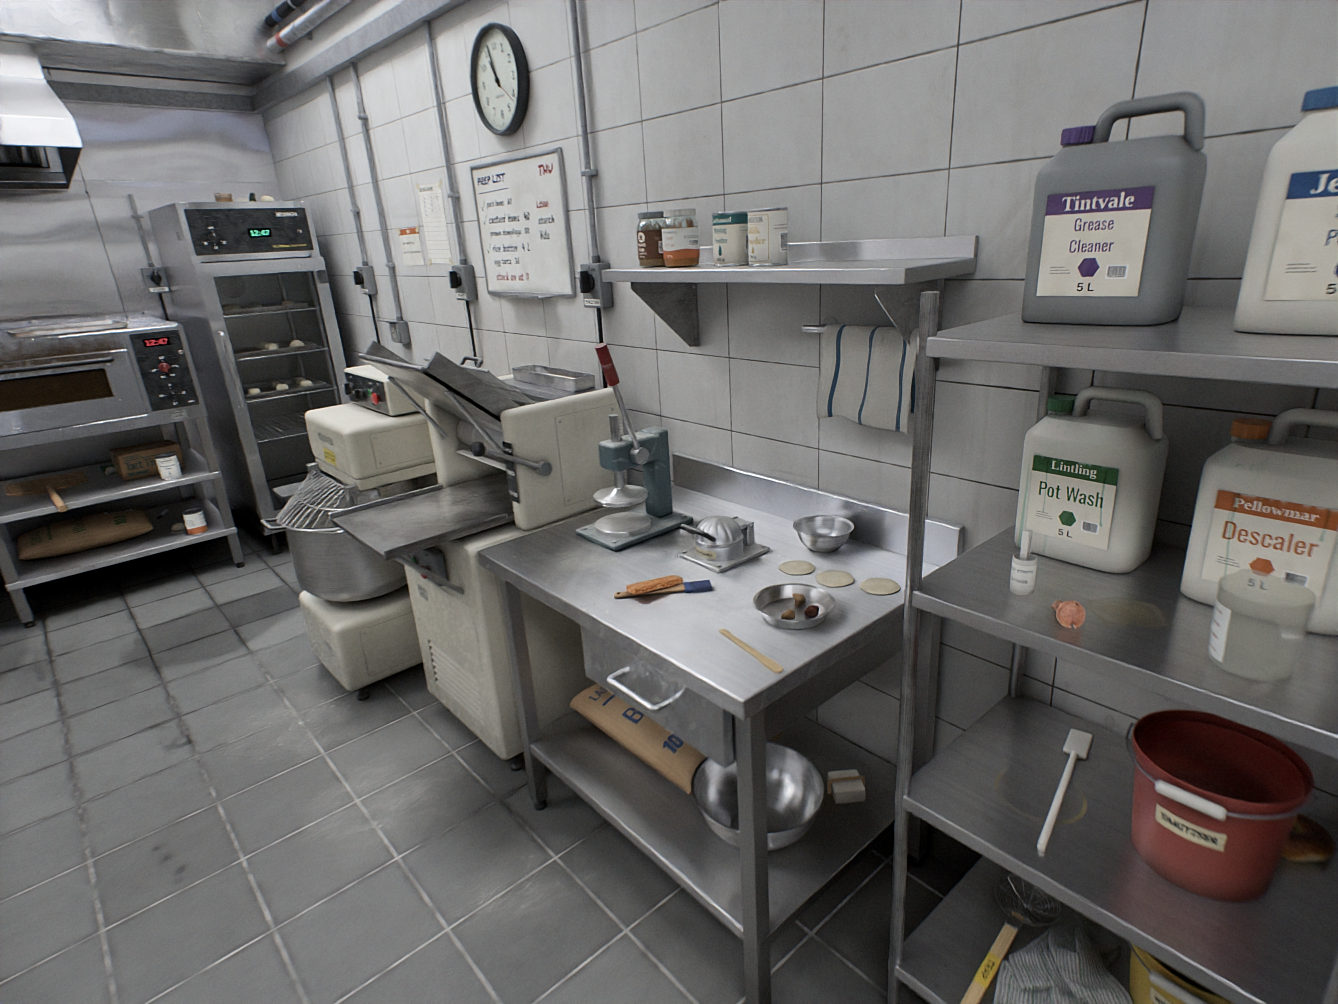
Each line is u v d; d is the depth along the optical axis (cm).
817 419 182.8
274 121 412.5
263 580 377.3
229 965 174.7
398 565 265.3
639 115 201.5
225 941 180.8
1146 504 119.1
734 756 134.8
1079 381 135.6
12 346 317.3
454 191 283.8
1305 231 86.2
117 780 239.0
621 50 200.2
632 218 214.3
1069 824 125.6
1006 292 141.1
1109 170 100.6
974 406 151.7
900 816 135.4
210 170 414.3
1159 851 114.3
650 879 189.2
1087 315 107.0
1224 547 107.3
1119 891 113.2
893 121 149.0
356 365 419.8
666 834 172.1
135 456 370.5
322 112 360.4
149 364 348.0
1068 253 106.5
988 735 147.7
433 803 219.5
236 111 414.8
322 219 398.5
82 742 259.2
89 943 183.3
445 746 243.8
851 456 178.0
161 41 344.0
